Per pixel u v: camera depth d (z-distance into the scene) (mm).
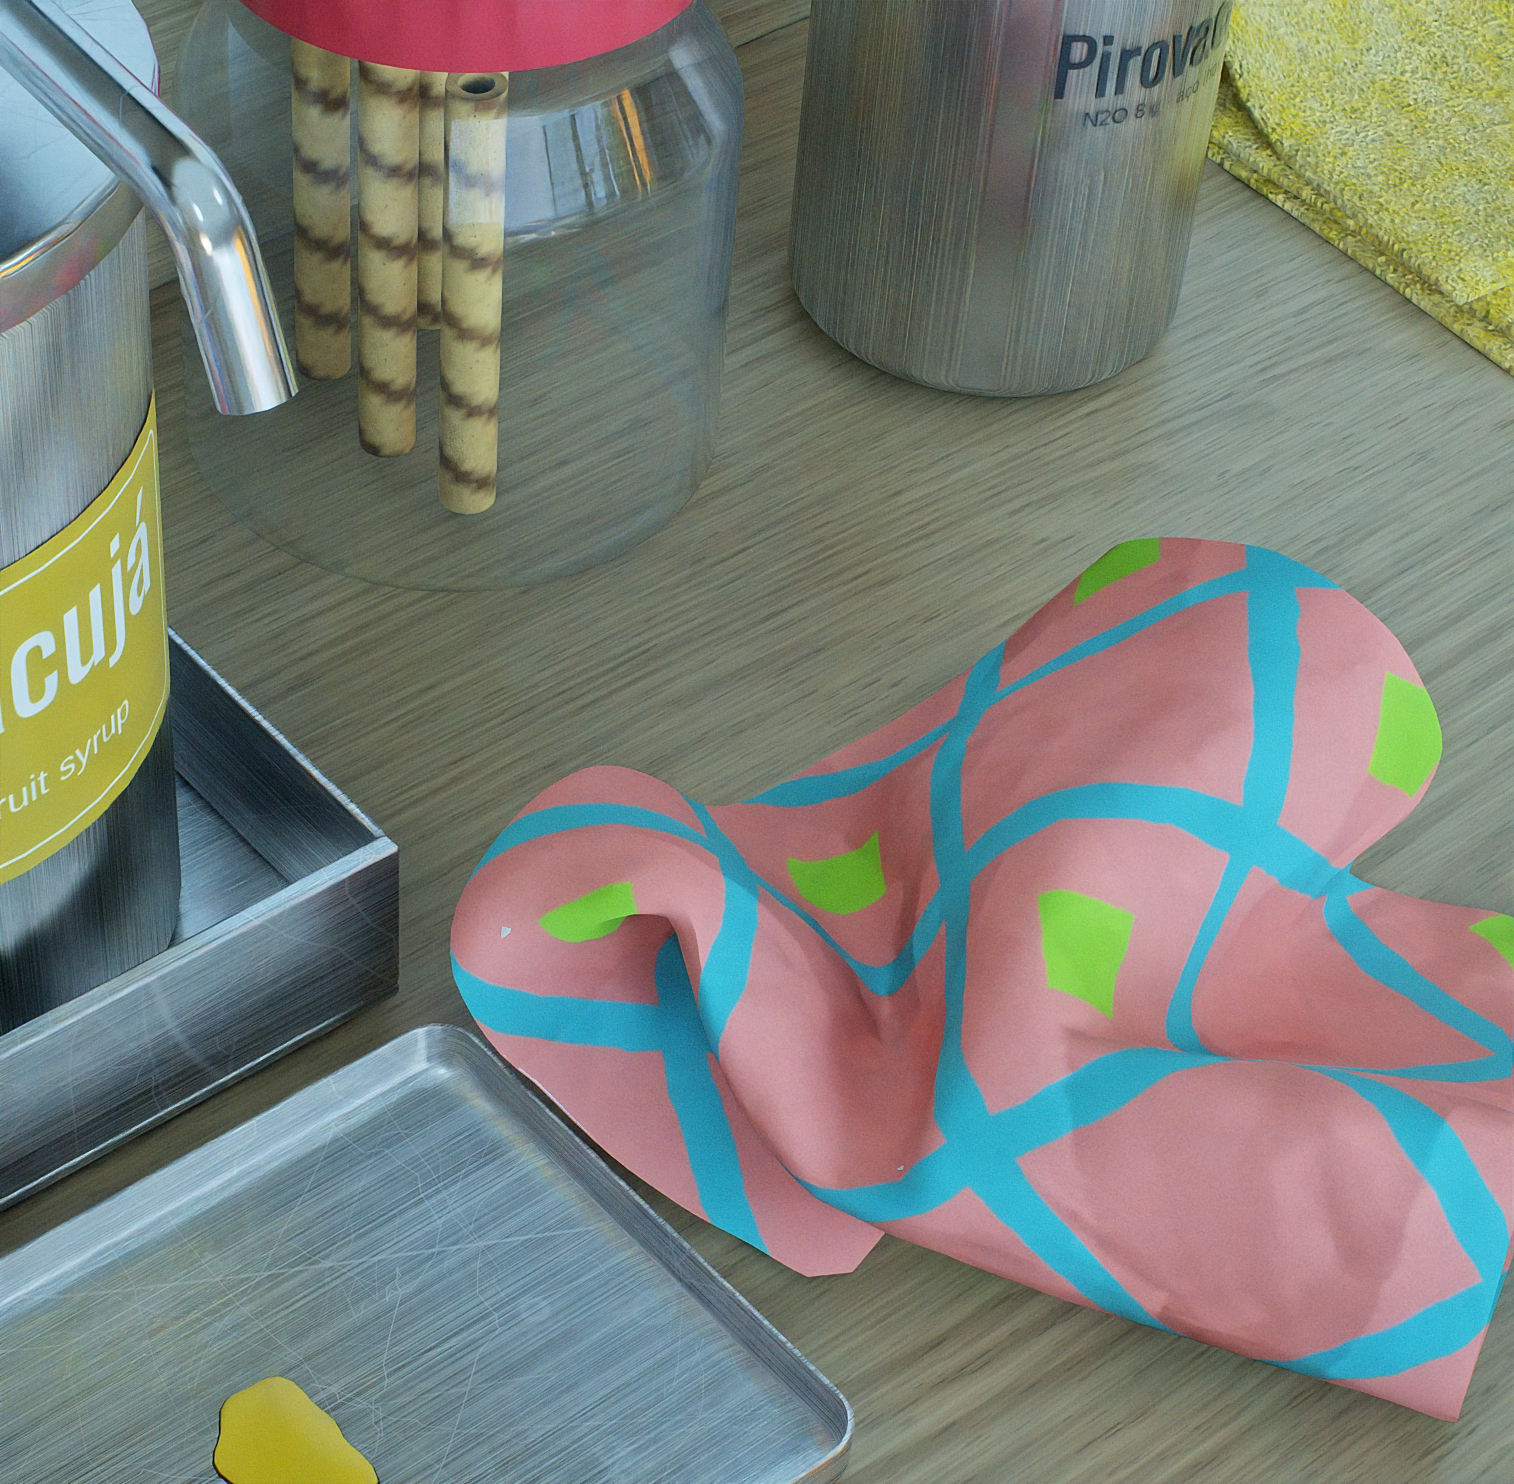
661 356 738
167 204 391
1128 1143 540
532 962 583
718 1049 564
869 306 722
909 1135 556
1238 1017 594
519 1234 573
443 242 650
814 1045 569
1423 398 746
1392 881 644
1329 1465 552
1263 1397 561
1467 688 682
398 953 597
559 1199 579
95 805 546
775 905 585
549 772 650
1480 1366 568
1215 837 577
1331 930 629
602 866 570
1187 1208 541
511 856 579
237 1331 556
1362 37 810
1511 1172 535
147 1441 540
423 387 726
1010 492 715
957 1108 548
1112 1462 551
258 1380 549
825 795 646
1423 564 708
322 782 589
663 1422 549
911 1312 569
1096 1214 545
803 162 725
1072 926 559
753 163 789
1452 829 655
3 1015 557
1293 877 598
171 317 737
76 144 482
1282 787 587
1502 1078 587
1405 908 637
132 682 544
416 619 677
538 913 573
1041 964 552
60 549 507
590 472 710
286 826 607
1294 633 604
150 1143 583
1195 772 580
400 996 609
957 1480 546
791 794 648
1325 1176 537
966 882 584
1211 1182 539
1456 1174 535
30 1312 555
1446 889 644
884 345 725
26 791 529
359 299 678
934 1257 577
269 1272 564
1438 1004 613
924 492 713
